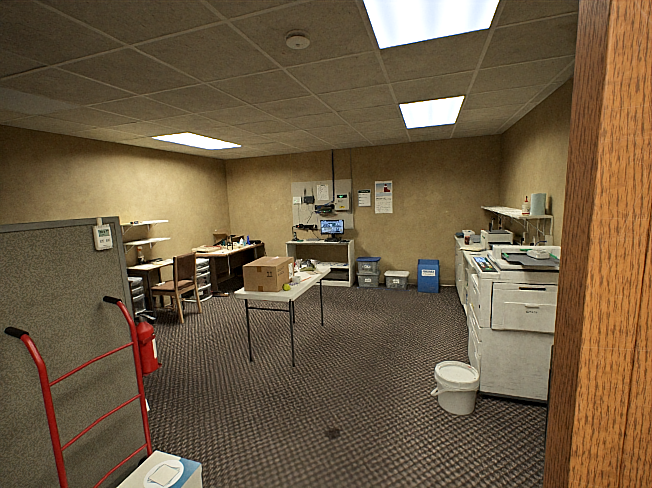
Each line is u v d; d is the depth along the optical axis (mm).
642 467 216
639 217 194
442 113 3428
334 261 6055
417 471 1849
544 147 3036
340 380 2795
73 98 2457
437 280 5048
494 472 1820
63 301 1471
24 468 1334
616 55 185
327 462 1939
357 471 1867
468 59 2055
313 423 2279
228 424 2307
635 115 187
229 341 3668
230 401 2570
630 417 213
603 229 201
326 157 5778
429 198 5329
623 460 219
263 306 4815
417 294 5060
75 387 1525
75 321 1522
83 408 1561
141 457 1883
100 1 1309
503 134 4737
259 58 1904
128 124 3322
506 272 2248
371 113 3310
